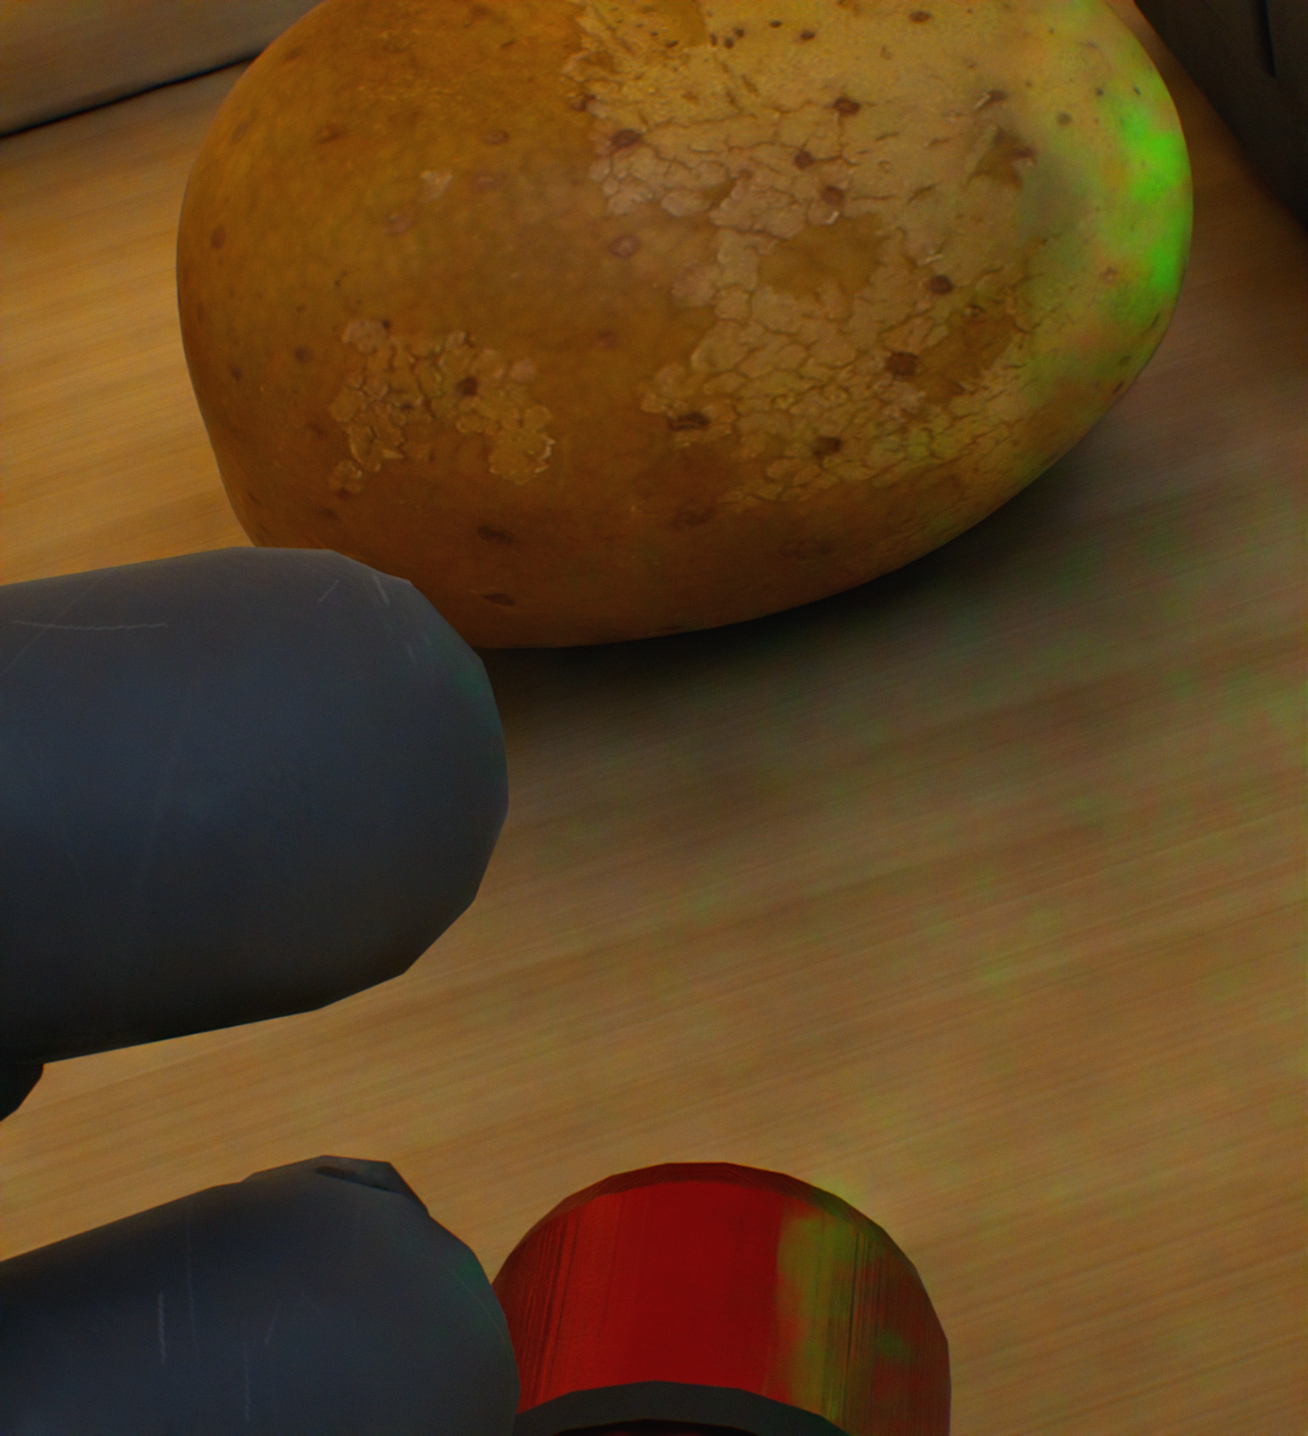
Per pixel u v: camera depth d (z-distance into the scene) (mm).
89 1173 264
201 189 271
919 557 289
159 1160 263
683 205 260
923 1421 200
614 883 278
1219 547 297
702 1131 252
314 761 134
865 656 295
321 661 135
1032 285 268
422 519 268
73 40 417
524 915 277
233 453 274
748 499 268
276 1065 269
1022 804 275
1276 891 259
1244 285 330
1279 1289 228
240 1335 137
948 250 264
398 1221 143
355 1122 262
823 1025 259
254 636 135
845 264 262
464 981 272
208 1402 136
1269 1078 244
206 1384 136
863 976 262
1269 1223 233
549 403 262
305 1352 137
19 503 350
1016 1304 232
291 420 266
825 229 262
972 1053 253
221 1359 136
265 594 136
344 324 262
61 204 404
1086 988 255
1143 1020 251
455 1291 141
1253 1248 231
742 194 261
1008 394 271
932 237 264
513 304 260
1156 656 286
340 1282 139
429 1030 269
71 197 405
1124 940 259
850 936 266
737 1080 256
